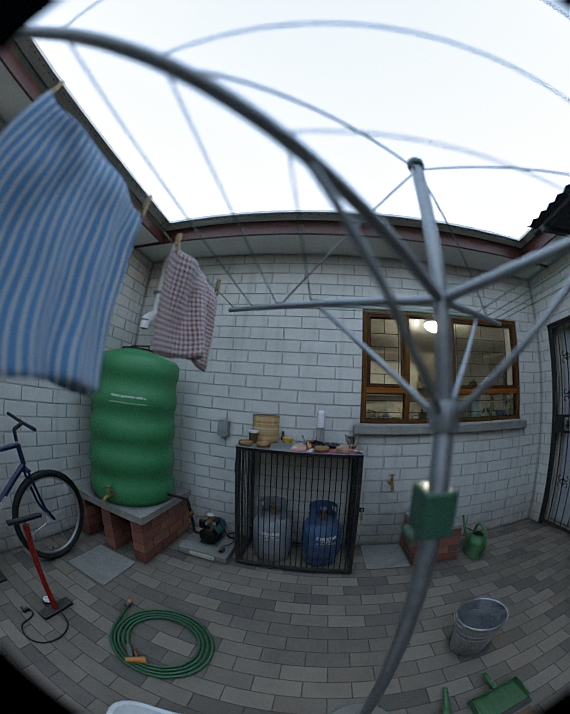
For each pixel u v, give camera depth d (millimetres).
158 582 1050
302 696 394
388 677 285
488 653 425
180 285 726
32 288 230
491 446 1962
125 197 422
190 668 453
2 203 148
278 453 1642
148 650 477
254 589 1214
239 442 1674
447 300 467
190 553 1479
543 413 1930
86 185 296
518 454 1915
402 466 2002
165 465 1658
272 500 1890
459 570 1278
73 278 327
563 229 862
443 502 385
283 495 2017
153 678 313
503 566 1145
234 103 193
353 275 2347
